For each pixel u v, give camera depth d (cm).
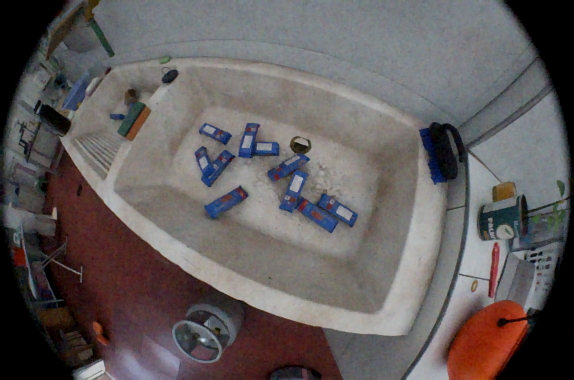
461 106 21.6
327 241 43.1
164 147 42.1
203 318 59.4
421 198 27.1
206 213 39.9
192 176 47.8
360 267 36.2
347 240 43.1
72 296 76.1
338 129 43.7
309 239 43.3
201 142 50.8
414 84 25.1
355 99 32.9
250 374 78.9
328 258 39.3
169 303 94.3
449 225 24.2
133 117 29.0
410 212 27.3
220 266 24.7
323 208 44.0
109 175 28.7
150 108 33.3
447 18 9.3
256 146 47.5
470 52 11.2
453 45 12.7
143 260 102.4
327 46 26.7
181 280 100.2
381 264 29.4
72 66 40.6
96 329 63.3
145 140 34.7
